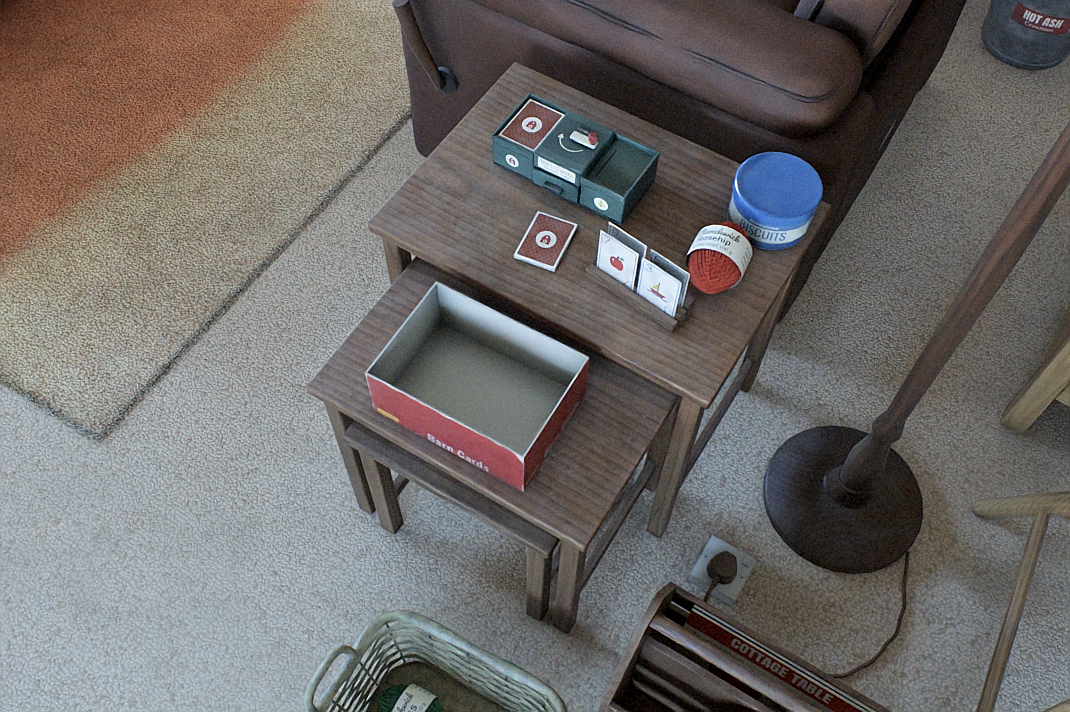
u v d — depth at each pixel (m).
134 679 1.663
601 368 1.464
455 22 1.784
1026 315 2.051
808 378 1.970
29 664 1.674
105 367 1.960
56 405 1.917
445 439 1.366
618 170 1.484
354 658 1.516
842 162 1.578
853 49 1.552
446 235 1.485
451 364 1.461
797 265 1.618
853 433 1.882
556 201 1.520
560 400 1.317
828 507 1.782
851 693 1.398
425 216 1.503
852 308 2.056
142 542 1.785
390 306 1.516
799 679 1.425
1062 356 1.707
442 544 1.788
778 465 1.846
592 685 1.665
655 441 1.688
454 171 1.549
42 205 2.164
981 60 2.430
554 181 1.498
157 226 2.138
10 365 1.959
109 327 2.007
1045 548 1.795
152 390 1.943
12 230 2.130
